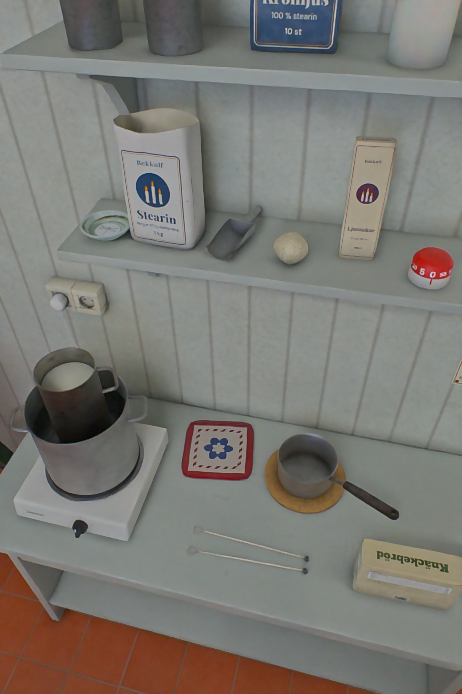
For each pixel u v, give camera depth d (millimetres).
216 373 1373
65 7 707
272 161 946
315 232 978
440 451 1368
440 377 1196
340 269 893
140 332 1337
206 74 678
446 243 944
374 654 1350
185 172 838
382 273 883
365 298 855
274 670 1451
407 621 1070
